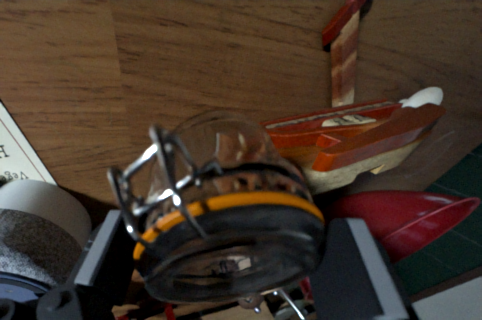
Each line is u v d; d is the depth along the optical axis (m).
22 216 0.145
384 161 0.124
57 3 0.112
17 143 0.155
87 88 0.144
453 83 0.243
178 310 0.582
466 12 0.183
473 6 0.181
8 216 0.140
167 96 0.162
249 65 0.163
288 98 0.195
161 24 0.130
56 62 0.129
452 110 0.280
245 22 0.142
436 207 0.233
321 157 0.107
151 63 0.144
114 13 0.121
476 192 0.699
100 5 0.117
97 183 0.202
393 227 0.247
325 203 0.369
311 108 0.210
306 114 0.149
